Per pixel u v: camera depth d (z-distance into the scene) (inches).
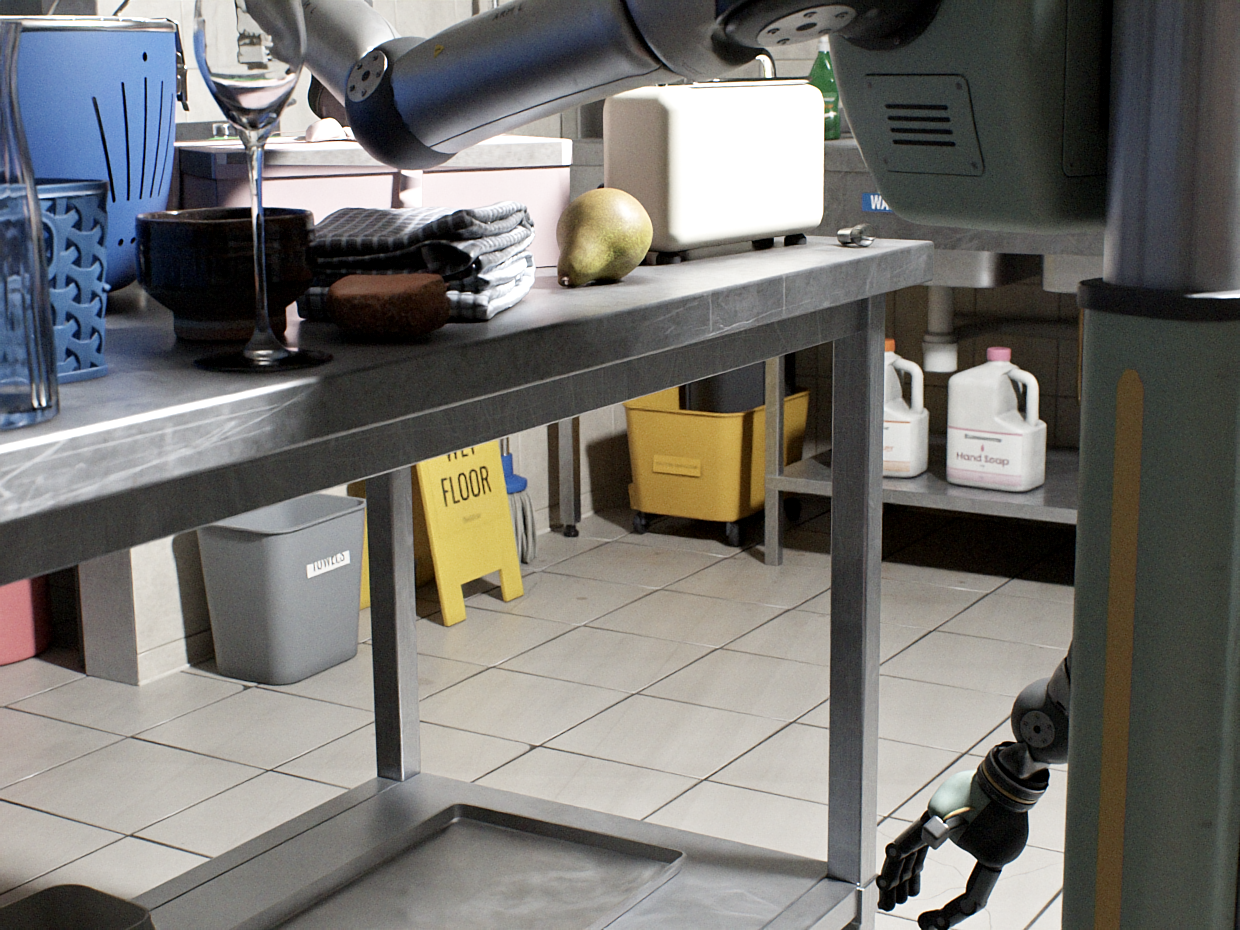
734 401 176.83
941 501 155.29
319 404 44.72
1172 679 47.91
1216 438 46.59
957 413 157.11
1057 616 148.82
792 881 78.97
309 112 144.36
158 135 56.21
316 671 136.36
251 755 120.78
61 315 43.54
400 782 90.40
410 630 89.96
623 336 56.01
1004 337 176.22
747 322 62.51
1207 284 46.59
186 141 69.28
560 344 53.20
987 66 48.38
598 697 131.18
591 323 54.46
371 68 56.08
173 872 103.31
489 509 153.08
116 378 44.55
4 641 138.47
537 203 66.68
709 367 64.25
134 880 102.32
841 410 75.37
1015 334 173.85
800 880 79.06
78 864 104.42
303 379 44.27
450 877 79.44
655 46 49.07
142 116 54.98
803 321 69.98
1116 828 49.71
